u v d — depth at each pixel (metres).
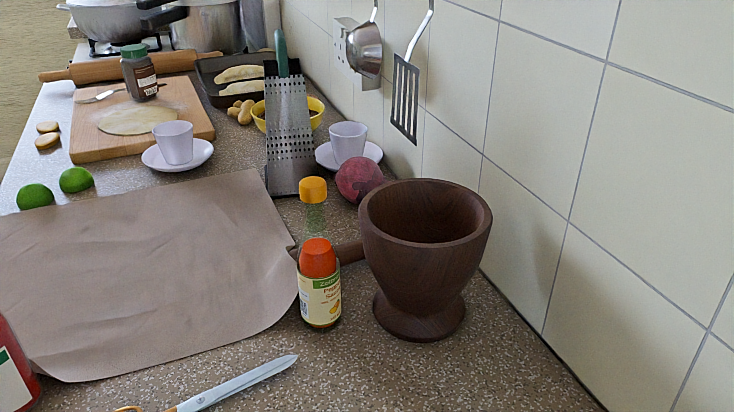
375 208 0.561
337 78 1.085
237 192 0.832
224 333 0.574
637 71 0.385
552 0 0.454
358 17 0.903
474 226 0.550
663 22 0.358
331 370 0.532
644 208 0.404
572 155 0.468
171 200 0.812
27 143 0.992
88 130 0.988
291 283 0.594
